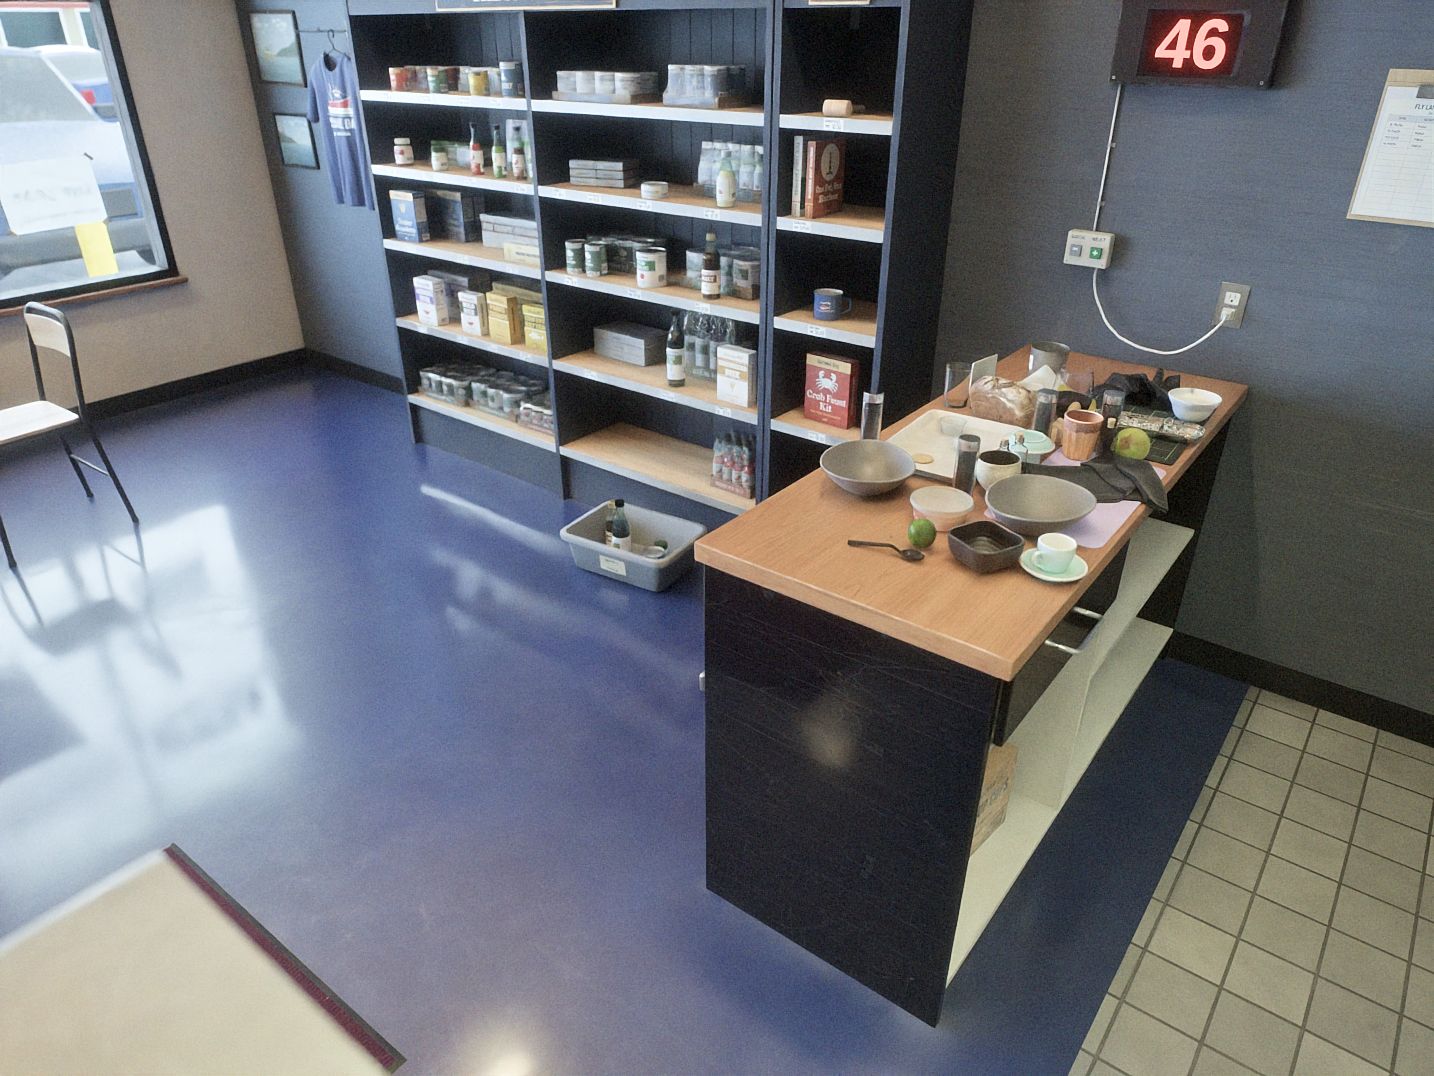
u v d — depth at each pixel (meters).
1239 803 2.427
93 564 3.495
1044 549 1.626
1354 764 2.555
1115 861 2.259
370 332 5.069
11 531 3.723
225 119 4.834
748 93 3.137
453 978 1.975
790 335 3.085
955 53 2.614
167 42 4.522
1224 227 2.453
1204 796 2.450
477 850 2.285
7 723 2.690
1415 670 2.570
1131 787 2.480
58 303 4.445
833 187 2.857
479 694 2.821
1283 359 2.485
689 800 2.437
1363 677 2.660
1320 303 2.386
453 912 2.124
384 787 2.474
